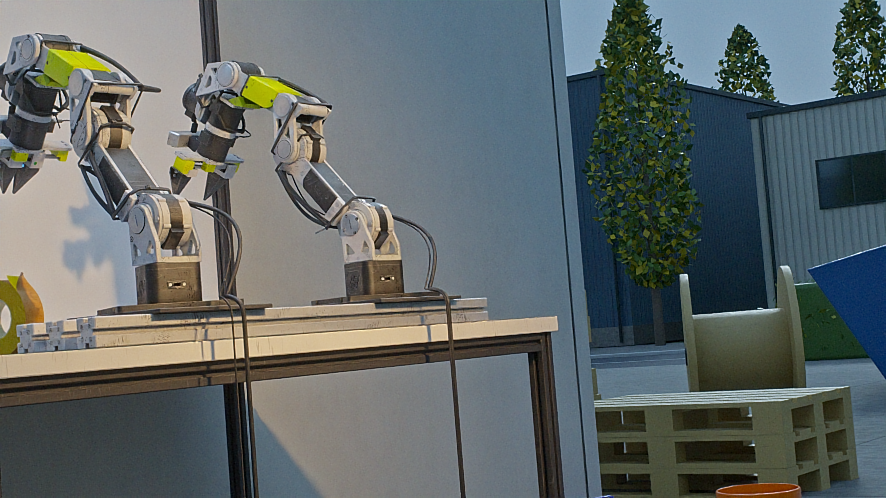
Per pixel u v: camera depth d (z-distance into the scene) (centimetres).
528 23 436.4
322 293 346.6
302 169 233.0
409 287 374.7
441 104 395.0
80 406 284.2
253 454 181.1
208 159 246.3
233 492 299.9
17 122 214.2
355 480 349.3
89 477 284.2
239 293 323.6
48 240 271.5
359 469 350.9
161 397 301.6
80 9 283.4
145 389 176.9
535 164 431.2
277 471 327.6
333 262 351.1
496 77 418.8
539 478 248.5
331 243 351.2
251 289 326.9
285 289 336.1
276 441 328.3
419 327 220.0
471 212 401.3
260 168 333.5
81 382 170.2
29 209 268.8
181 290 189.7
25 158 216.7
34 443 274.5
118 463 290.5
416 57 387.8
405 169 378.6
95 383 171.8
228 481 314.8
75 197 277.7
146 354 176.4
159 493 298.4
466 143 402.8
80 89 200.7
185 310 181.7
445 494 378.0
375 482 355.3
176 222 191.5
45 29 276.1
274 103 235.4
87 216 279.5
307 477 335.5
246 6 335.3
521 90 429.2
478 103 409.8
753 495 412.0
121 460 291.2
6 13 269.3
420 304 222.7
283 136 234.1
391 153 374.4
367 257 223.4
